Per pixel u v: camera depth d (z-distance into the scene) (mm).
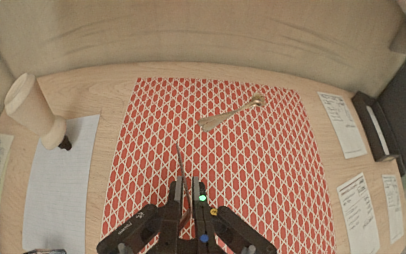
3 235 126
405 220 185
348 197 248
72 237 186
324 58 366
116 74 380
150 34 348
